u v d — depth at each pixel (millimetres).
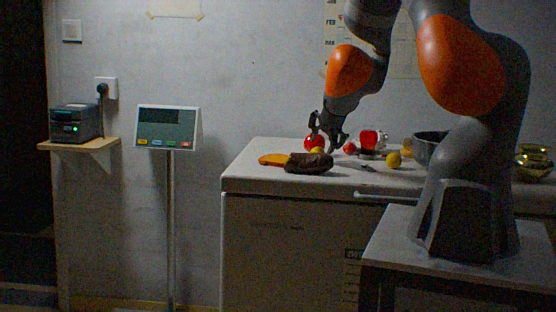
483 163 1183
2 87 4209
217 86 2315
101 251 2539
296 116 2303
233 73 2296
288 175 1691
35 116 4311
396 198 1583
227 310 1773
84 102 2398
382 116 2262
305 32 2227
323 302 1729
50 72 2373
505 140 1199
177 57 2309
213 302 2528
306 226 1683
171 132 2247
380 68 1605
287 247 1704
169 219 2382
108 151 2404
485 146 1194
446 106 1168
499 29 2140
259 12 2232
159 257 2512
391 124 2265
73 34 2326
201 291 2523
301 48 2242
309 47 2238
